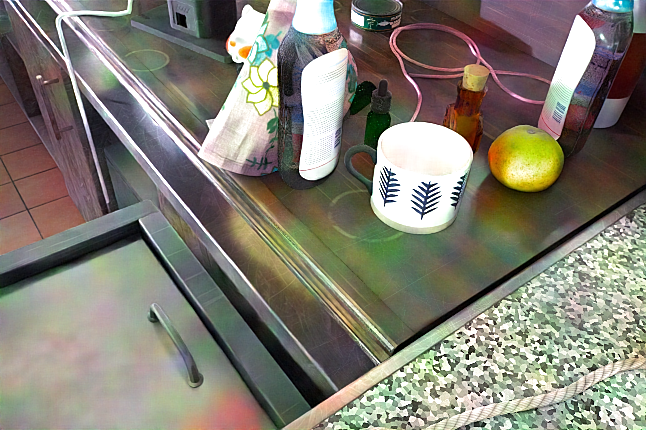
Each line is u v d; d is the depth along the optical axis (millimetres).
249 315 794
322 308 695
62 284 804
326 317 685
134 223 878
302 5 494
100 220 871
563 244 569
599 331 490
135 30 894
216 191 850
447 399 435
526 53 897
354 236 570
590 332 488
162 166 889
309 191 620
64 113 1391
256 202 605
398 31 926
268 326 744
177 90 765
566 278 534
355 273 533
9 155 2334
